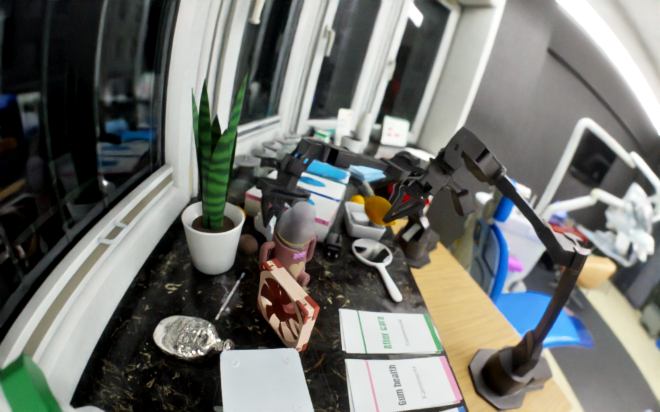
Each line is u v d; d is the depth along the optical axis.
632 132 2.376
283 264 0.506
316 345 0.432
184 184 0.589
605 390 1.391
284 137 1.098
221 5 0.498
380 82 1.873
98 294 0.278
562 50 1.855
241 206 0.749
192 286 0.459
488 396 0.515
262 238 0.650
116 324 0.330
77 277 0.233
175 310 0.401
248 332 0.416
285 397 0.282
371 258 0.682
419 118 2.294
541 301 1.480
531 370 0.519
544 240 0.402
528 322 1.351
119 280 0.339
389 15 1.569
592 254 3.868
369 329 0.488
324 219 0.671
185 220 0.448
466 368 0.598
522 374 0.493
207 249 0.452
